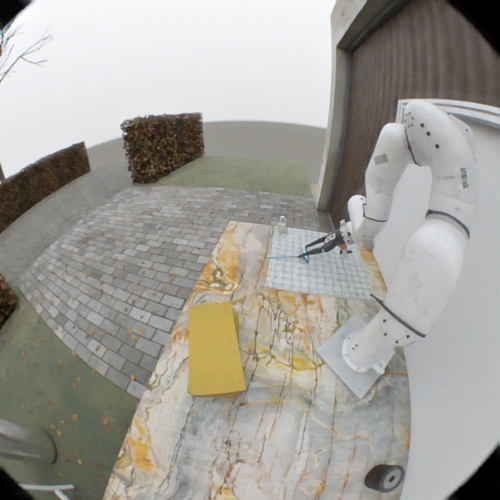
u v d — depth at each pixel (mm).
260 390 365
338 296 574
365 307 532
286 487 155
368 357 325
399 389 291
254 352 447
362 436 223
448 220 141
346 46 976
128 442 220
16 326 860
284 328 500
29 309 1080
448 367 179
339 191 2107
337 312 529
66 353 883
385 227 652
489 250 136
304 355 431
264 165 4569
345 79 1335
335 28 863
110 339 1070
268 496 138
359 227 421
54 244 2010
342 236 561
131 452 200
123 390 801
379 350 294
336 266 687
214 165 4596
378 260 689
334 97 1542
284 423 294
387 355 372
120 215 2566
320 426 274
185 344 460
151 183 3689
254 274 669
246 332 494
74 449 331
